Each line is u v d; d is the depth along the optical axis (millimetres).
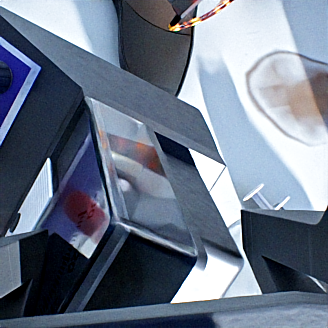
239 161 398
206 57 419
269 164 406
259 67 432
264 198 383
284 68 440
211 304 57
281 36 450
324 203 410
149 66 392
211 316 56
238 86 420
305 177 412
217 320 56
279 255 141
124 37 388
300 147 420
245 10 447
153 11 410
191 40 408
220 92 413
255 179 397
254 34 442
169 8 415
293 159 414
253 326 56
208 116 402
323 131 432
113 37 398
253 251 163
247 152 403
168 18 412
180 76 393
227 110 409
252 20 446
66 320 57
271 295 58
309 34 461
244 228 170
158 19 409
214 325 56
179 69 396
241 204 387
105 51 392
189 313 56
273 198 397
